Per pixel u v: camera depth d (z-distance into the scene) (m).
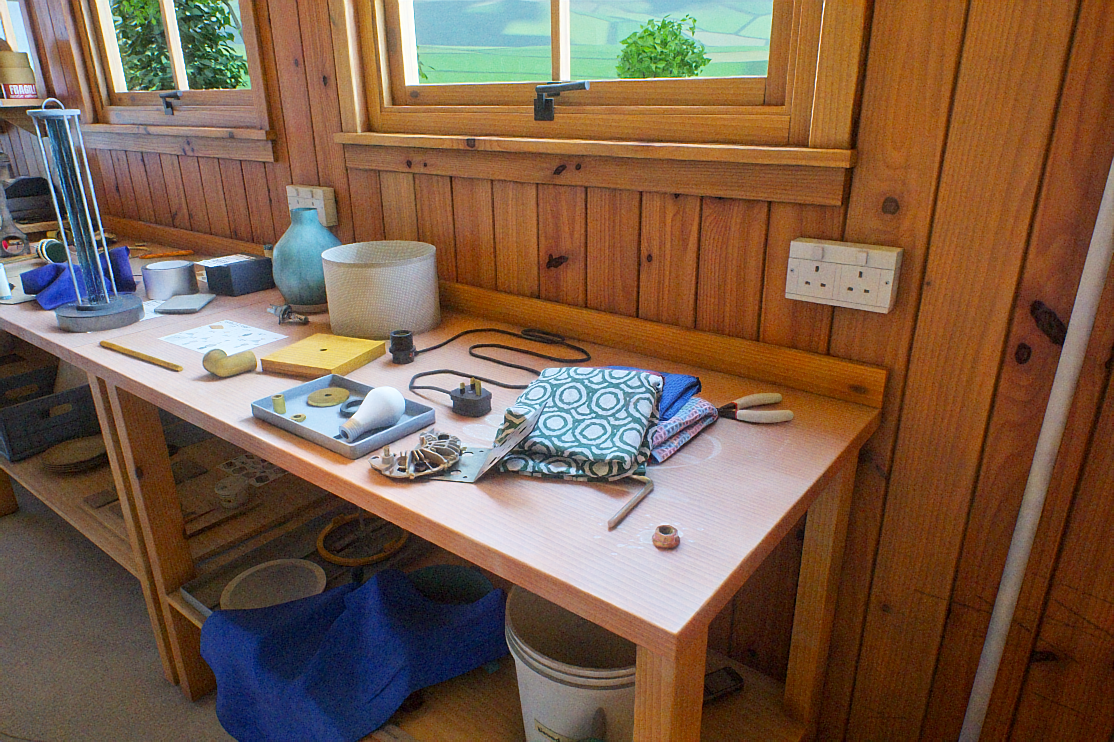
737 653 1.404
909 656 1.186
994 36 0.882
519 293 1.481
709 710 1.275
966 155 0.935
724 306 1.207
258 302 1.687
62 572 2.174
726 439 0.995
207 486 2.007
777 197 1.088
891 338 1.058
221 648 1.454
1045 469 0.935
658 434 0.952
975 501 1.052
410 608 1.432
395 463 0.916
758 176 1.097
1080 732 1.056
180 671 1.684
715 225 1.175
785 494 0.858
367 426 0.999
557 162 1.314
